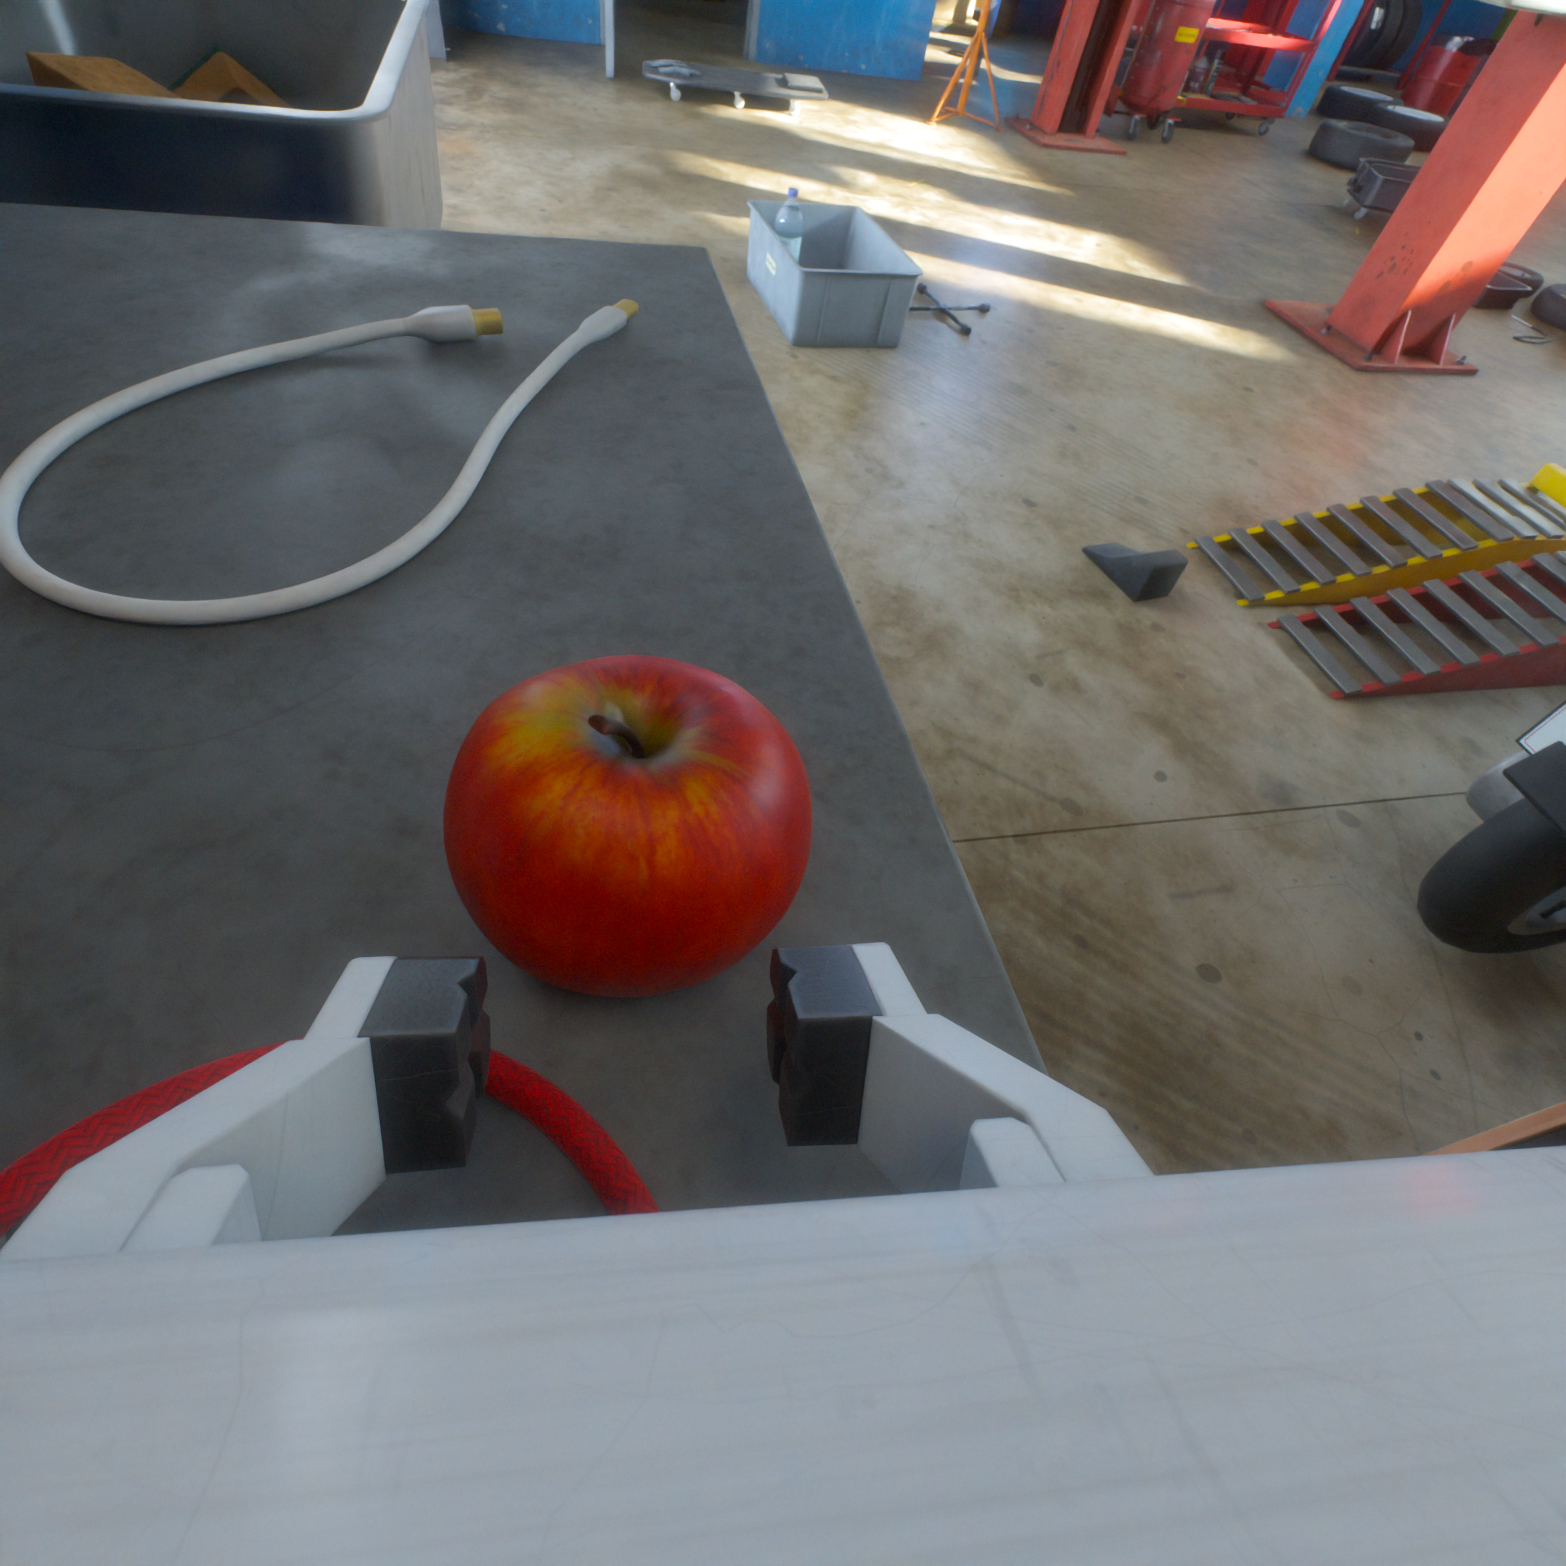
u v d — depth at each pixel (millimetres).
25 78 822
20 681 204
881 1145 90
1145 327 2939
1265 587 1915
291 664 218
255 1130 70
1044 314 2907
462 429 304
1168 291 3230
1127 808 1409
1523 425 2749
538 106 3939
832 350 2499
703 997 170
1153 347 2822
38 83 757
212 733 200
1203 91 5607
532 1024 163
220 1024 156
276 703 209
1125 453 2278
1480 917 1103
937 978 180
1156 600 1828
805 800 149
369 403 309
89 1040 151
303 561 245
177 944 165
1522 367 3129
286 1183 74
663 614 249
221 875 176
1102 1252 51
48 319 322
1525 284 3693
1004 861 1304
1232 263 3577
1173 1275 50
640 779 132
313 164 558
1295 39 5159
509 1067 150
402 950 170
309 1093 75
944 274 3058
